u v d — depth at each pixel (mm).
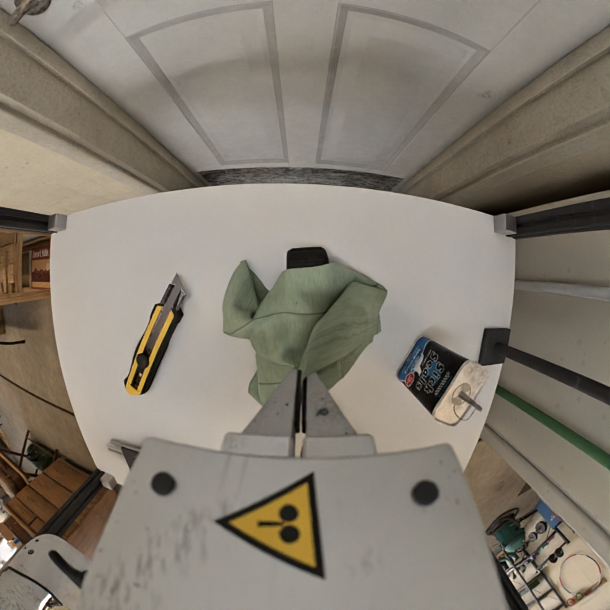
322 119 438
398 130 445
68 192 424
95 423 310
